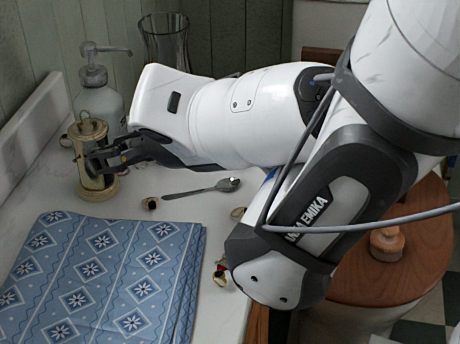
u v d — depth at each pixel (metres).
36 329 0.654
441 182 1.400
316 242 0.462
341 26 1.404
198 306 0.691
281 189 0.547
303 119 0.485
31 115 0.878
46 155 0.916
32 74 0.925
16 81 0.883
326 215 0.435
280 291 0.521
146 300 0.685
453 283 1.751
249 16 1.638
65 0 1.004
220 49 1.714
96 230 0.778
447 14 0.318
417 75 0.355
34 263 0.711
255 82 0.522
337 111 0.400
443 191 1.372
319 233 0.429
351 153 0.388
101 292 0.699
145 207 0.815
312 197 0.428
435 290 1.732
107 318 0.668
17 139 0.847
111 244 0.757
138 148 0.666
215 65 1.748
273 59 1.700
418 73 0.353
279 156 0.521
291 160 0.435
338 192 0.415
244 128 0.523
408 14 0.339
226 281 0.700
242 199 0.832
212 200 0.831
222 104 0.549
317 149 0.421
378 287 1.158
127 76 1.324
